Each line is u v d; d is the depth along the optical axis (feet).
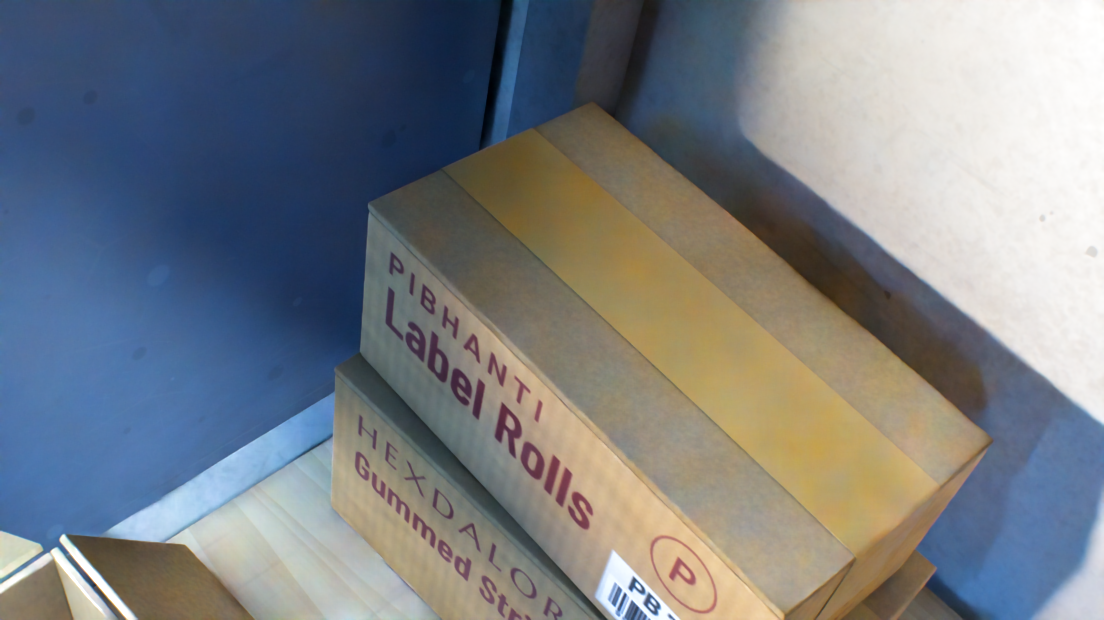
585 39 1.874
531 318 1.453
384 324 1.659
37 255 1.816
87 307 1.973
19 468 2.116
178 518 2.053
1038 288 1.742
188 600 1.559
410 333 1.612
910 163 1.802
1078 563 1.936
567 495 1.489
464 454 1.654
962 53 1.643
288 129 2.036
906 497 1.363
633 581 1.462
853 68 1.791
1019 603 2.078
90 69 1.654
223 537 1.975
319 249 2.330
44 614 1.537
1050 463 1.882
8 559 1.470
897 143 1.801
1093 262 1.653
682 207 1.607
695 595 1.369
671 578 1.392
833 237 1.989
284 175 2.109
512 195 1.574
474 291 1.467
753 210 2.092
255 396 2.512
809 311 1.522
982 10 1.587
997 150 1.680
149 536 2.025
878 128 1.813
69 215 1.809
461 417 1.610
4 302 1.830
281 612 1.909
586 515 1.476
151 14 1.666
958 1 1.607
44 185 1.734
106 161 1.791
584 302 1.480
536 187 1.589
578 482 1.454
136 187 1.872
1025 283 1.755
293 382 2.581
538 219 1.554
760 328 1.490
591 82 1.967
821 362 1.473
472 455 1.637
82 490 2.294
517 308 1.459
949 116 1.710
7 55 1.539
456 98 2.317
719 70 1.988
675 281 1.519
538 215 1.558
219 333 2.280
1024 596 2.061
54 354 1.989
